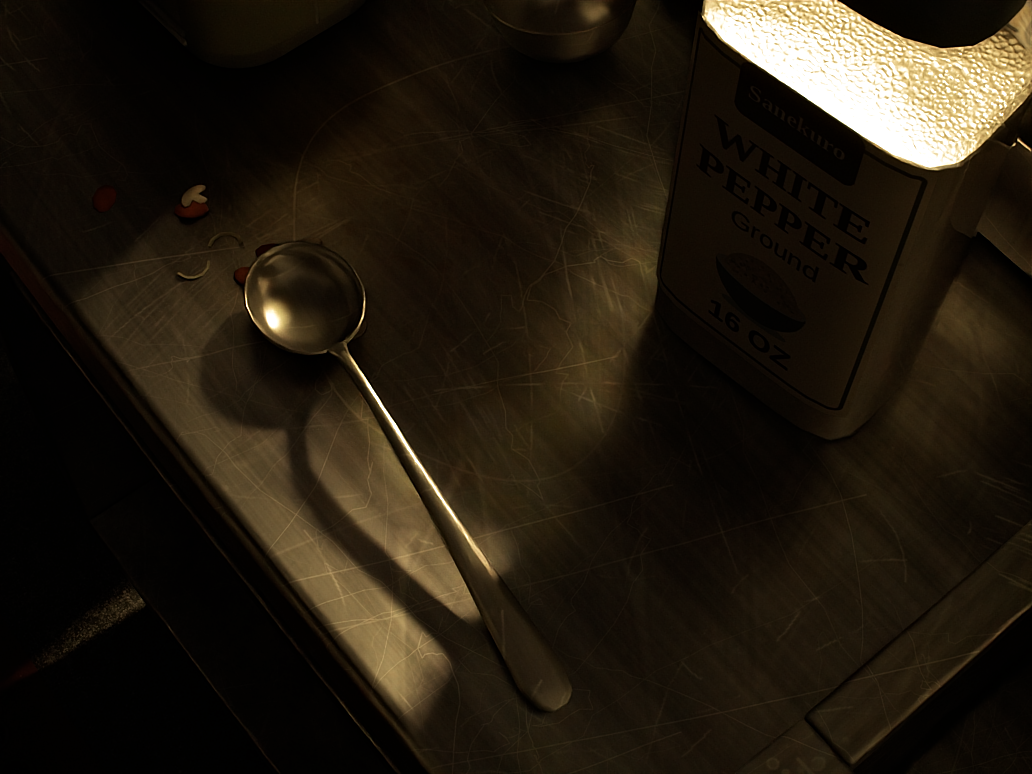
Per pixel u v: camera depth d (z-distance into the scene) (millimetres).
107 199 591
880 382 521
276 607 542
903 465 540
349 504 529
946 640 504
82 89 619
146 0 616
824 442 544
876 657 501
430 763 486
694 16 644
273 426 544
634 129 612
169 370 554
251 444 540
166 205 591
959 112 426
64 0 644
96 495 1291
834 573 519
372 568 518
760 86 435
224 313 567
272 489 531
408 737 490
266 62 620
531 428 545
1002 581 515
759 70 431
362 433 543
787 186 456
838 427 536
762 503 532
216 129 609
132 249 580
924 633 505
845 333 487
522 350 561
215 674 1243
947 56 436
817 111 425
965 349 564
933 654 502
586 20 635
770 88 433
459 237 585
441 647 504
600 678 500
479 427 545
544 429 545
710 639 507
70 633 1460
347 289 564
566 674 497
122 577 1490
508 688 497
